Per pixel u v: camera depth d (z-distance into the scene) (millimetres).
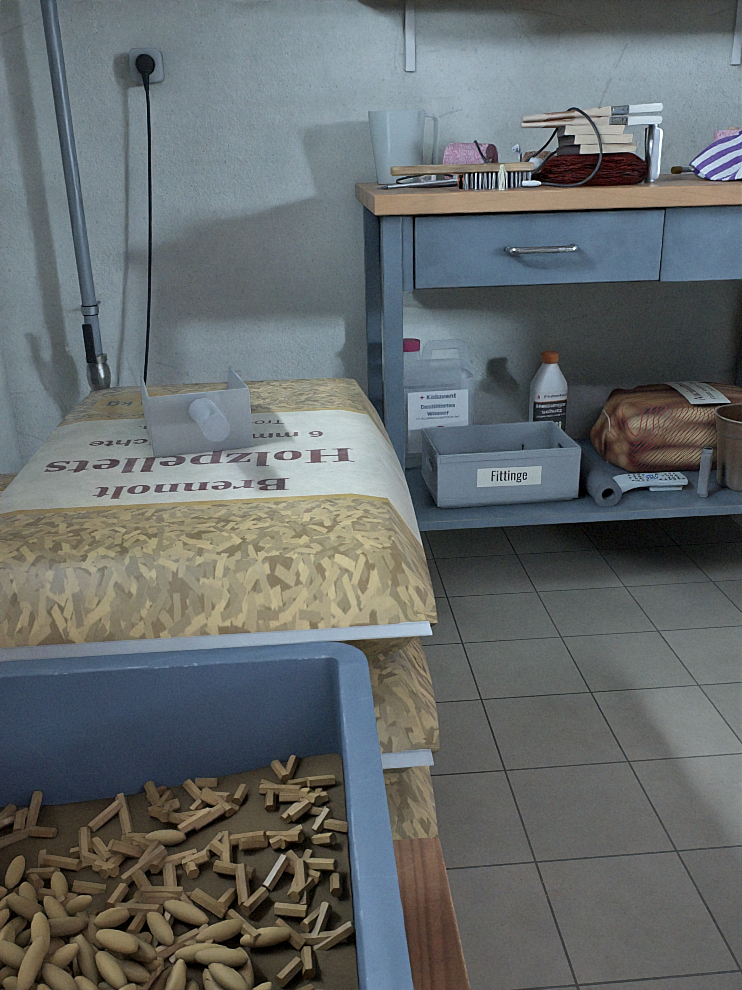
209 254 2135
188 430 839
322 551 659
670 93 2090
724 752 1483
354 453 842
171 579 645
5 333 2163
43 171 2043
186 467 812
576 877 1240
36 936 393
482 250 1650
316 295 2189
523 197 1605
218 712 520
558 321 2259
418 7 1986
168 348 2206
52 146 2026
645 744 1508
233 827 487
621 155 1682
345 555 656
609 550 2220
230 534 673
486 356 2276
